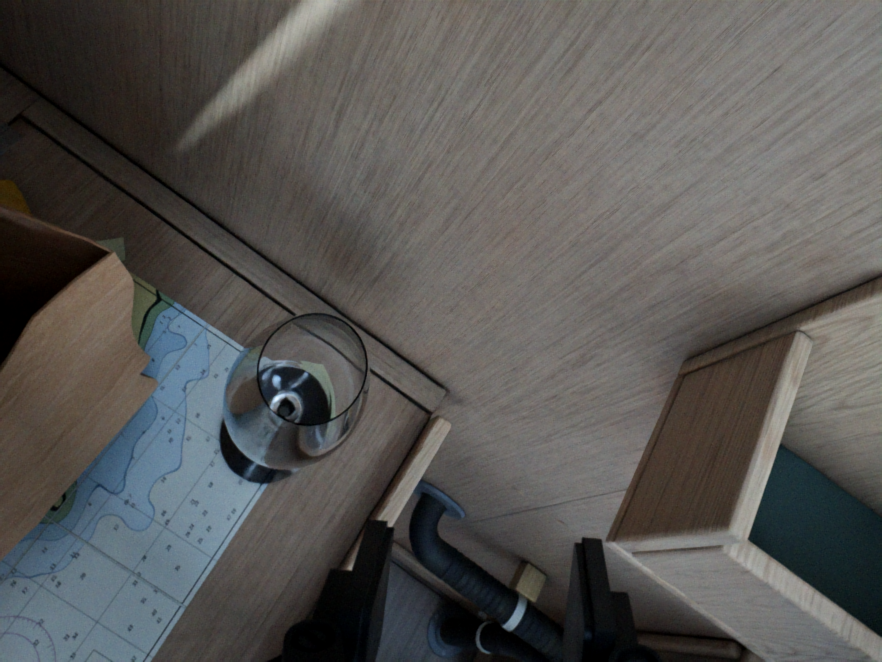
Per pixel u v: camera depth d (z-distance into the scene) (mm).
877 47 271
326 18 414
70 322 333
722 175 350
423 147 453
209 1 459
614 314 476
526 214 449
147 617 561
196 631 567
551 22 338
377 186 512
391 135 461
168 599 569
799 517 444
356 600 196
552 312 513
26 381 325
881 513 460
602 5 318
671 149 355
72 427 453
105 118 661
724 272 397
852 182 317
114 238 662
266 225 649
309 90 472
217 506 604
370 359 690
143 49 541
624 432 584
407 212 516
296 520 618
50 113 688
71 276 394
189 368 638
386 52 409
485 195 456
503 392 645
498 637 1105
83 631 546
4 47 662
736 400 385
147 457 602
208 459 616
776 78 301
